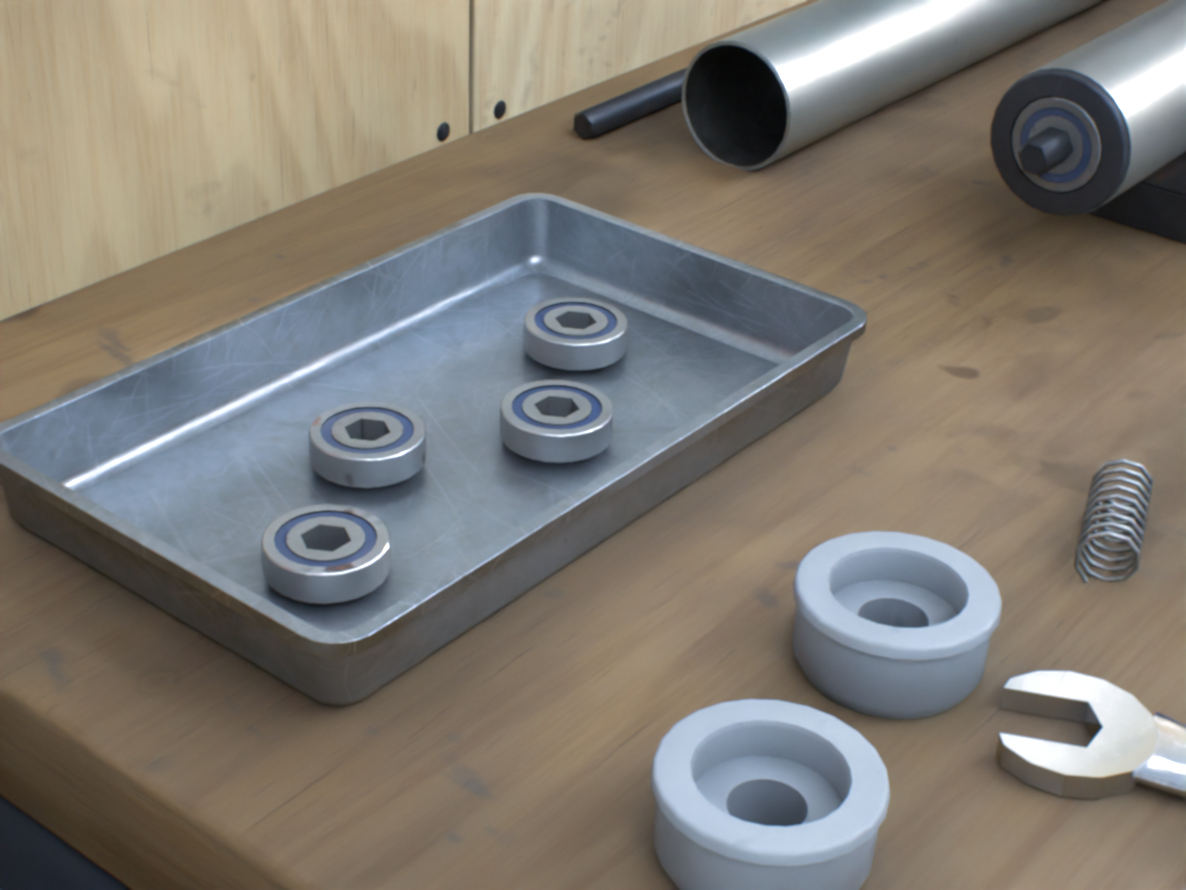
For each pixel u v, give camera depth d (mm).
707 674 455
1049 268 659
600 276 628
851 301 631
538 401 539
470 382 571
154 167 682
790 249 664
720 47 726
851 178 722
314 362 574
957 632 434
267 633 436
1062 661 464
